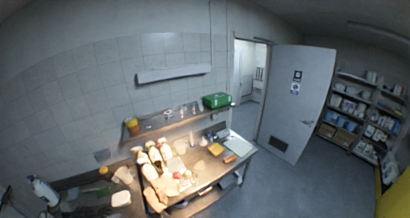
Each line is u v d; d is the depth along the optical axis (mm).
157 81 941
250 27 1233
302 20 1344
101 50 616
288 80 1549
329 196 1070
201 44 1017
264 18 1295
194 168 1027
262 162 1995
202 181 901
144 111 973
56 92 500
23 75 261
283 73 1583
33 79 338
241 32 1188
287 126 1766
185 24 864
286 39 1772
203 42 1018
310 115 1386
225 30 1082
